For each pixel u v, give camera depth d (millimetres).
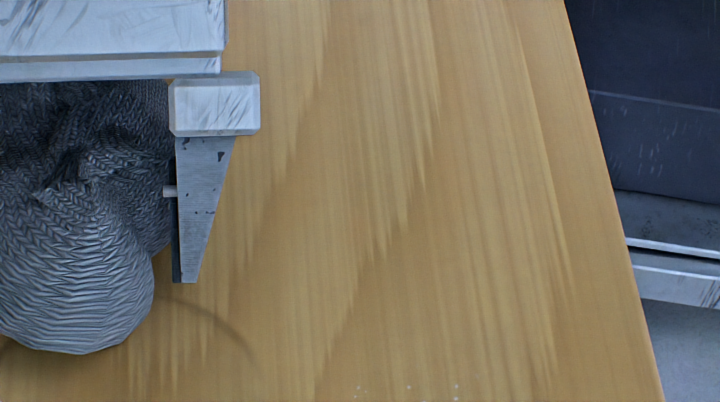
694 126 1274
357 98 426
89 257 347
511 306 379
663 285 1303
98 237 351
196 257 358
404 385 361
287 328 371
